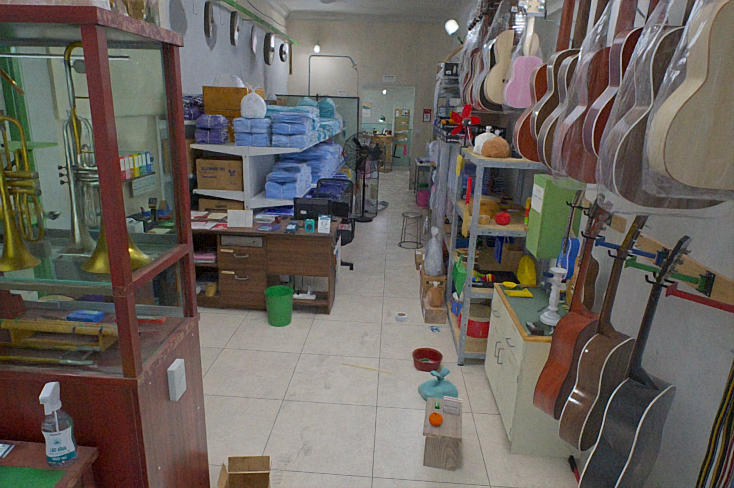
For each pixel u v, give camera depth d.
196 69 5.522
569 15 2.262
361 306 4.497
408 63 9.968
